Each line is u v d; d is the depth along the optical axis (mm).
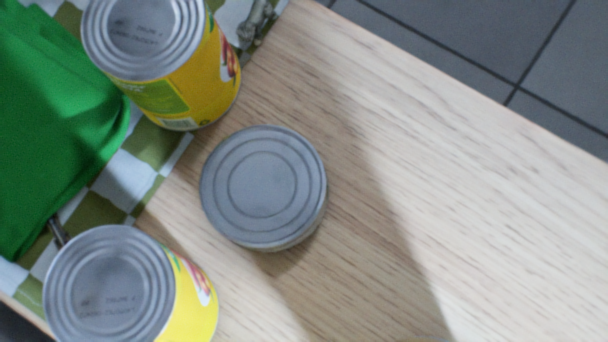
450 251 592
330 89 633
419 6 1521
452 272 589
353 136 622
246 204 594
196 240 619
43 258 630
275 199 592
